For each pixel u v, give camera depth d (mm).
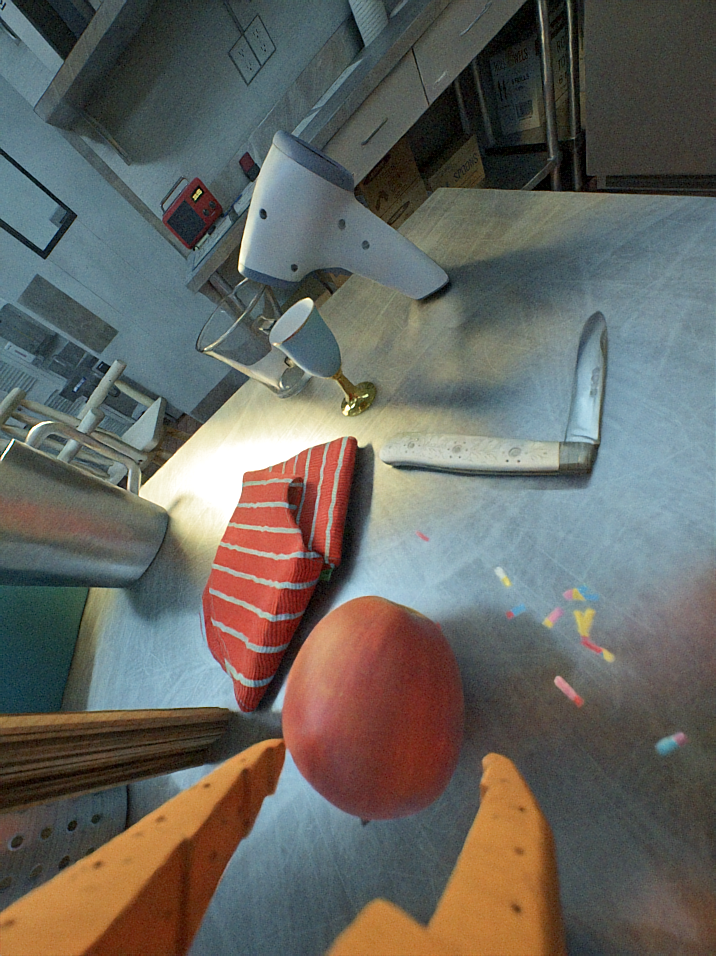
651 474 129
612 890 90
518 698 121
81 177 1470
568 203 226
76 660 334
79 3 1100
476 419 188
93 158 1324
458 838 113
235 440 356
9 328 2787
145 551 329
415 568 168
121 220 1605
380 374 260
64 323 1779
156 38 1199
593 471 141
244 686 177
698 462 122
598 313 166
